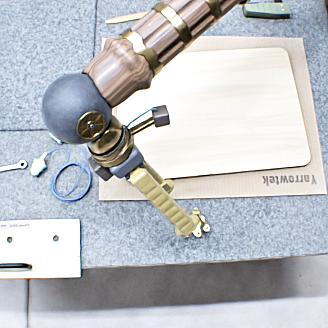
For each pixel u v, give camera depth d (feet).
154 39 1.795
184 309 5.318
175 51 1.862
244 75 3.269
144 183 2.174
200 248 2.943
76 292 5.344
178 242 2.952
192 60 3.294
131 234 2.959
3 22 3.406
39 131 3.157
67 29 3.394
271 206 3.038
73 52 3.333
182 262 2.915
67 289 5.351
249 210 3.026
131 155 2.078
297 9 3.530
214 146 3.098
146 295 5.357
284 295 5.390
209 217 3.006
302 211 3.032
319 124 3.228
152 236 2.959
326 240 2.976
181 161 3.060
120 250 2.926
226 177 3.074
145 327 5.244
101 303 5.314
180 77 3.249
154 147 3.085
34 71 3.277
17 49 3.334
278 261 5.513
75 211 2.995
